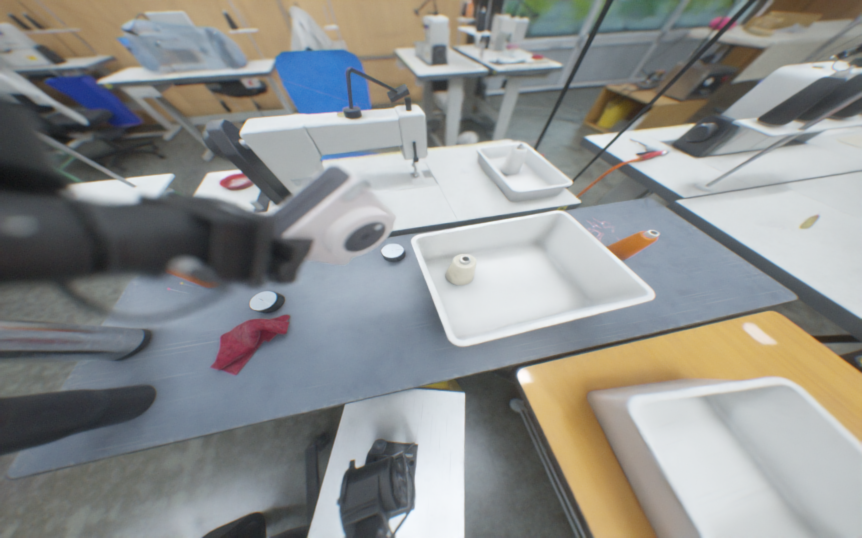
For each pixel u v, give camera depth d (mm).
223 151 506
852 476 245
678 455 317
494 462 813
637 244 473
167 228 121
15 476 317
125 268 112
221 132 484
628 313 454
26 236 84
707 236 581
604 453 322
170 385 386
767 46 1634
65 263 94
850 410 349
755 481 300
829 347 1040
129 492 780
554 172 661
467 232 457
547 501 751
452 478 431
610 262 399
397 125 543
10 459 840
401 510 344
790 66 615
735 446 322
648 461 259
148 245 114
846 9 2814
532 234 536
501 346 417
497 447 838
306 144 537
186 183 1978
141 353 420
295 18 1719
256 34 2286
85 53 2179
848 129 904
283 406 364
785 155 791
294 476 798
